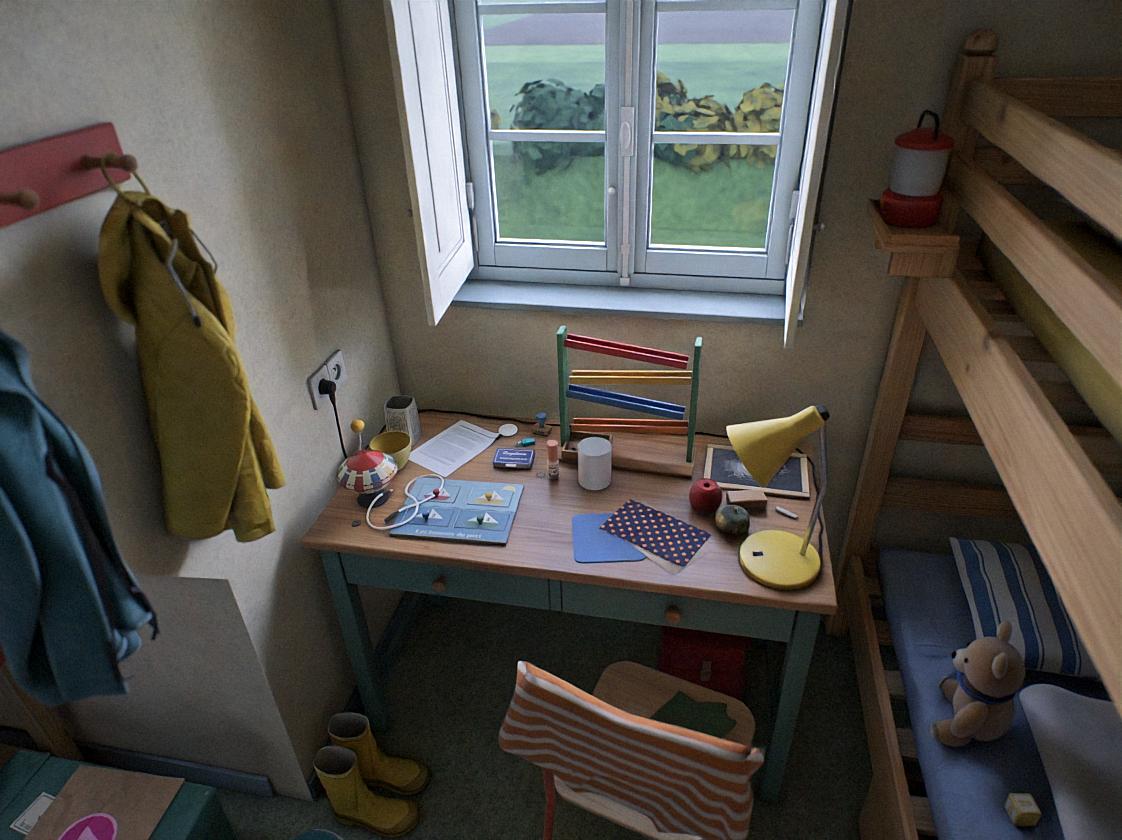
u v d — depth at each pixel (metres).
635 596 1.506
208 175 1.258
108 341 1.076
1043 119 1.057
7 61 0.890
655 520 1.594
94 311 1.047
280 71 1.437
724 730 1.488
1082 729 1.404
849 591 2.009
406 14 1.393
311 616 1.734
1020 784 1.382
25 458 0.815
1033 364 1.724
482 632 2.259
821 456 1.334
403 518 1.613
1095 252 1.262
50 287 0.974
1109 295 0.843
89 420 1.054
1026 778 1.392
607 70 1.679
